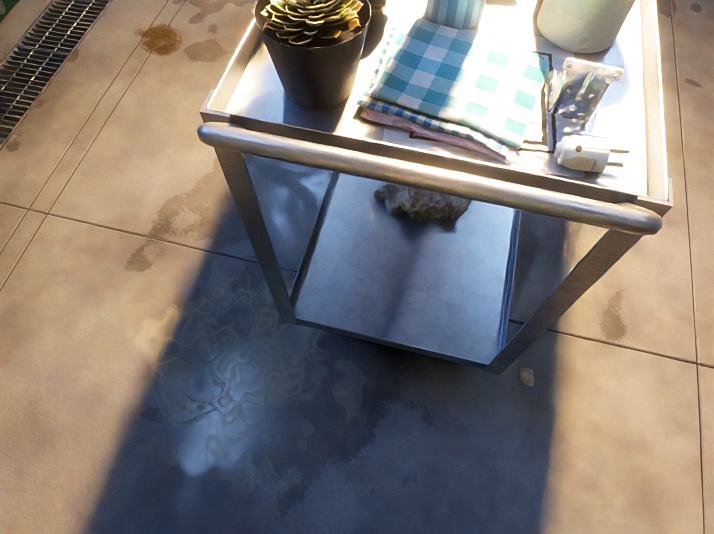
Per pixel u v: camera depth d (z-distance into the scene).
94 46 1.769
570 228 1.417
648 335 1.269
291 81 0.536
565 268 1.358
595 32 0.591
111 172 1.508
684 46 1.775
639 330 1.275
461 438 1.154
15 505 1.084
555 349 1.253
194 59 1.735
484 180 0.428
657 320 1.288
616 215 0.413
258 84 0.594
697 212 1.443
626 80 0.599
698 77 1.702
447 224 1.238
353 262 1.189
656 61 0.572
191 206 1.450
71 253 1.378
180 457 1.134
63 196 1.467
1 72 1.736
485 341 1.099
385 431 1.162
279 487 1.106
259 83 0.594
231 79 0.572
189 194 1.470
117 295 1.320
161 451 1.140
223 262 1.366
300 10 0.474
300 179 1.495
